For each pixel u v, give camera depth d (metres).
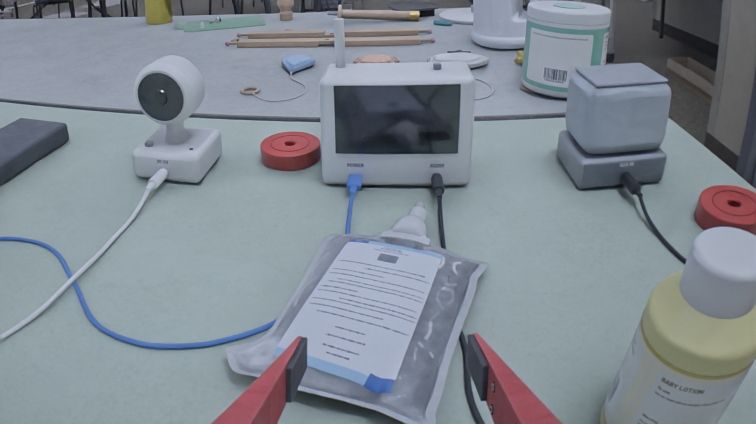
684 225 0.257
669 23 3.119
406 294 0.228
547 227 0.303
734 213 0.228
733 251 0.110
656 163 0.316
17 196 0.409
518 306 0.233
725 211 0.234
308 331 0.212
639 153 0.325
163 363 0.221
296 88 0.694
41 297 0.272
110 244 0.335
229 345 0.235
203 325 0.252
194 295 0.280
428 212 0.352
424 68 0.402
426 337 0.200
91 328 0.247
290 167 0.445
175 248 0.333
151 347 0.232
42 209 0.387
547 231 0.298
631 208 0.297
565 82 0.525
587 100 0.338
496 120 0.520
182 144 0.451
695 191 0.291
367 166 0.398
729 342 0.094
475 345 0.132
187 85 0.431
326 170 0.408
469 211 0.344
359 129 0.393
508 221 0.321
